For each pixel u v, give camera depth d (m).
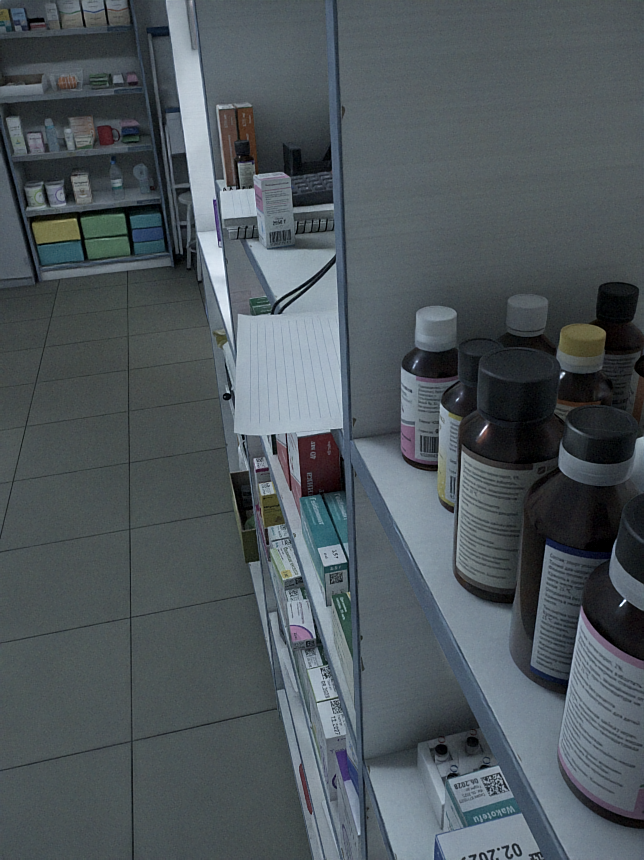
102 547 2.301
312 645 0.998
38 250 4.442
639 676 0.203
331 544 0.750
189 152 1.900
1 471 2.702
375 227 0.385
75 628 2.010
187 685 1.827
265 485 1.275
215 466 2.665
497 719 0.272
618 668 0.206
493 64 0.359
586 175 0.398
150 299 4.162
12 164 4.165
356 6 0.334
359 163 0.367
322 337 0.597
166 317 3.919
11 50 4.203
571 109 0.379
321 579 0.750
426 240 0.395
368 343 0.416
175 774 1.620
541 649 0.272
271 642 1.602
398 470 0.413
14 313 4.073
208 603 2.069
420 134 0.367
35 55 4.240
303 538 0.841
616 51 0.370
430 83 0.357
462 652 0.300
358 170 0.369
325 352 0.573
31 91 4.043
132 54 4.347
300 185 0.894
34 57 4.244
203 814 1.538
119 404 3.105
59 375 3.372
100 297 4.228
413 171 0.375
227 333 1.399
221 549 2.267
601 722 0.219
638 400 0.377
